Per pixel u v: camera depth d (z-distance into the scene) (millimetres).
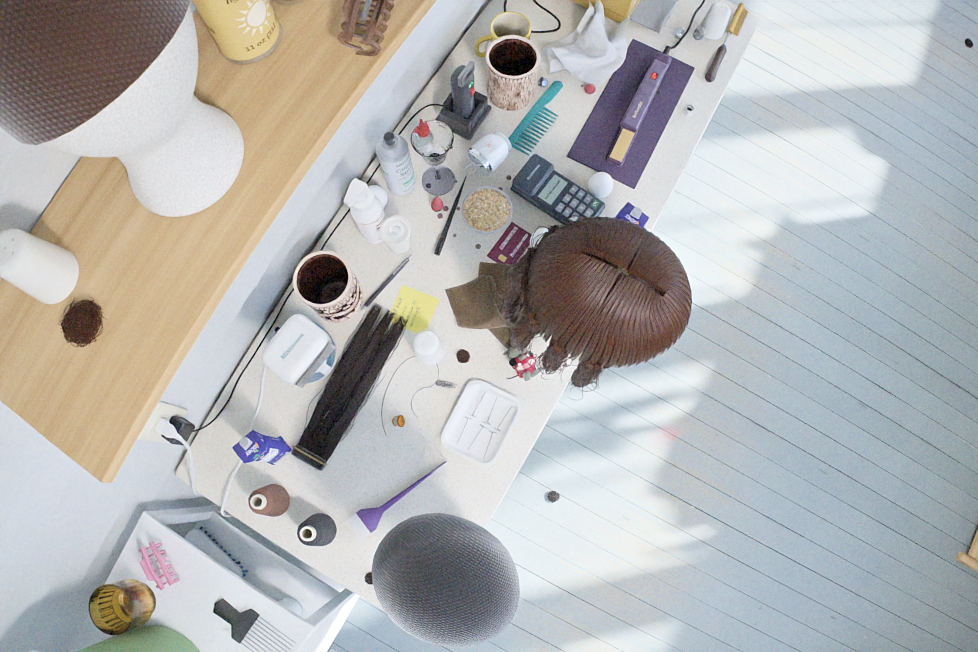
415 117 1323
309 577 1311
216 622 1027
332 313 1162
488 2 1407
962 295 2193
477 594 744
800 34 2412
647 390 2118
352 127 1150
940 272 2210
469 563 756
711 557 2010
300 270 1130
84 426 538
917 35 2433
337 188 1234
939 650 1932
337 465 1182
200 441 1188
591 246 817
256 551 1320
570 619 1971
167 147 495
